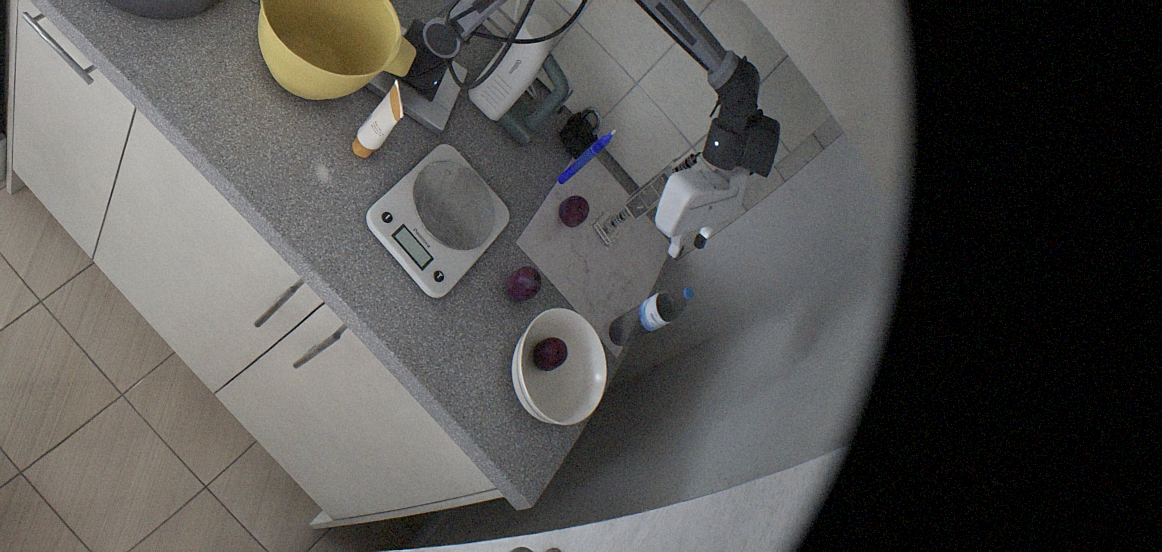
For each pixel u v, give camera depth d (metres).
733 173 0.725
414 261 0.947
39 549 1.510
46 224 1.945
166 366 1.769
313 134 1.062
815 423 0.535
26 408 1.689
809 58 0.479
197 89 1.086
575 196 0.984
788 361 0.700
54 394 1.713
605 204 1.038
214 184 1.042
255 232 1.100
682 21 0.680
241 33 1.149
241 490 1.612
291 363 1.221
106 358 1.770
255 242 1.114
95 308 1.836
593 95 1.076
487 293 0.945
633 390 1.183
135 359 1.774
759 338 0.835
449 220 0.981
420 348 0.898
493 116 1.095
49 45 1.321
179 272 1.392
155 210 1.333
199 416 1.707
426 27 1.010
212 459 1.651
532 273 0.905
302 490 1.615
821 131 0.693
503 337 0.910
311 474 1.400
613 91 1.035
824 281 0.723
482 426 0.841
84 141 1.419
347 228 0.986
